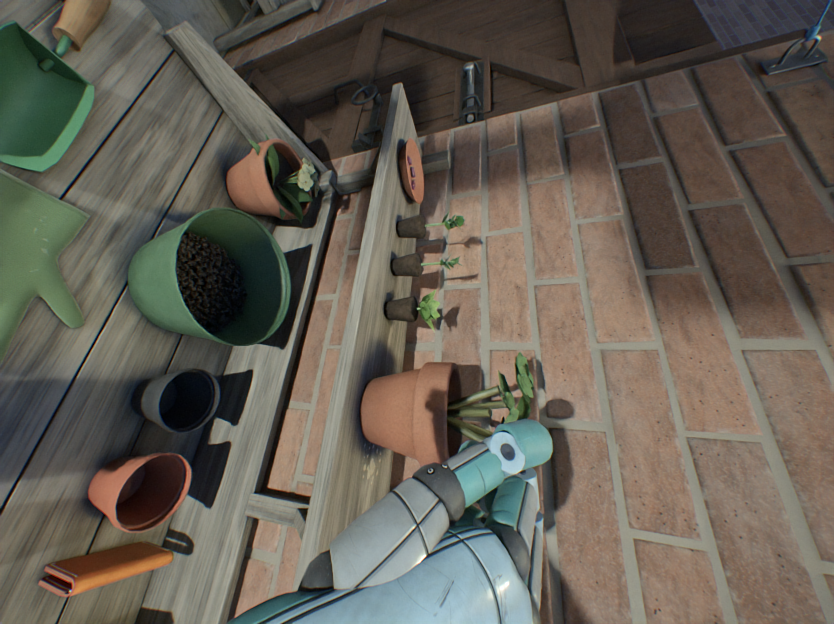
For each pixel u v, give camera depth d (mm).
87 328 403
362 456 347
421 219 468
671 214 463
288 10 1393
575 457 375
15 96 348
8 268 338
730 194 447
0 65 330
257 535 468
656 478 342
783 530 296
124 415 438
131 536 441
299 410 537
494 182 610
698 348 381
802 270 378
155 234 487
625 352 405
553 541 351
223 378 588
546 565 343
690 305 404
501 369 449
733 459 328
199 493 498
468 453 147
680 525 320
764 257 399
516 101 765
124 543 432
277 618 89
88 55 414
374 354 388
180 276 483
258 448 496
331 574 102
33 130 357
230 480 489
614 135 560
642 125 549
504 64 809
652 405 371
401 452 330
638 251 458
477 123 706
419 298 553
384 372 417
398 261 447
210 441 535
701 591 297
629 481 348
